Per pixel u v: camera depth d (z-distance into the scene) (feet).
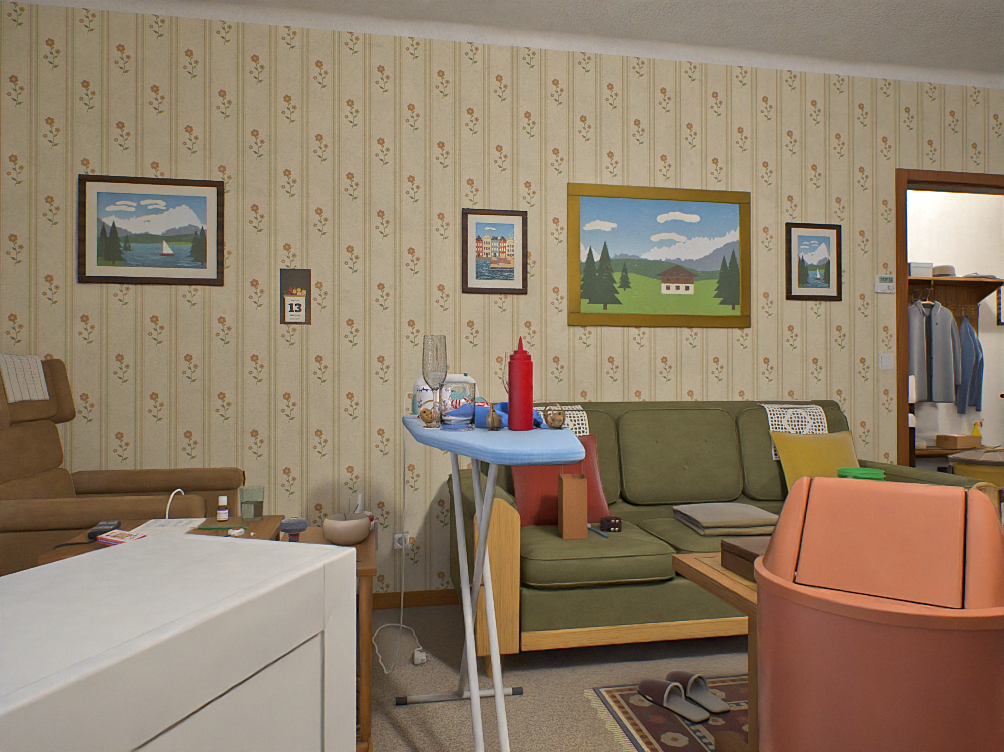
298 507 9.940
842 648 2.779
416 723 6.767
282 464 9.905
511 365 5.121
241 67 9.849
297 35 9.993
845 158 11.595
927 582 2.794
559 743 6.393
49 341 9.367
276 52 9.938
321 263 10.027
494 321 10.484
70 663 2.008
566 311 10.691
